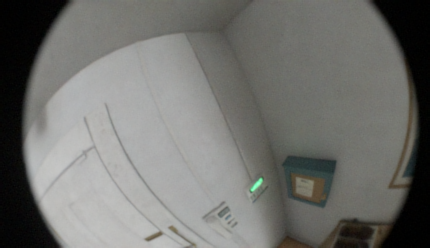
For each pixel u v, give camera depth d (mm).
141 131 322
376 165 136
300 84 360
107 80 247
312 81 313
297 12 195
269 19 291
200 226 407
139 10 153
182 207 376
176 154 382
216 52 475
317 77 290
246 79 564
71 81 143
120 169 262
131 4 112
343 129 272
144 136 327
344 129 268
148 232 285
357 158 230
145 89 327
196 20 335
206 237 416
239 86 537
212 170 451
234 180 507
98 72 220
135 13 154
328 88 272
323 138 363
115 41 204
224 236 406
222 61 491
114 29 155
